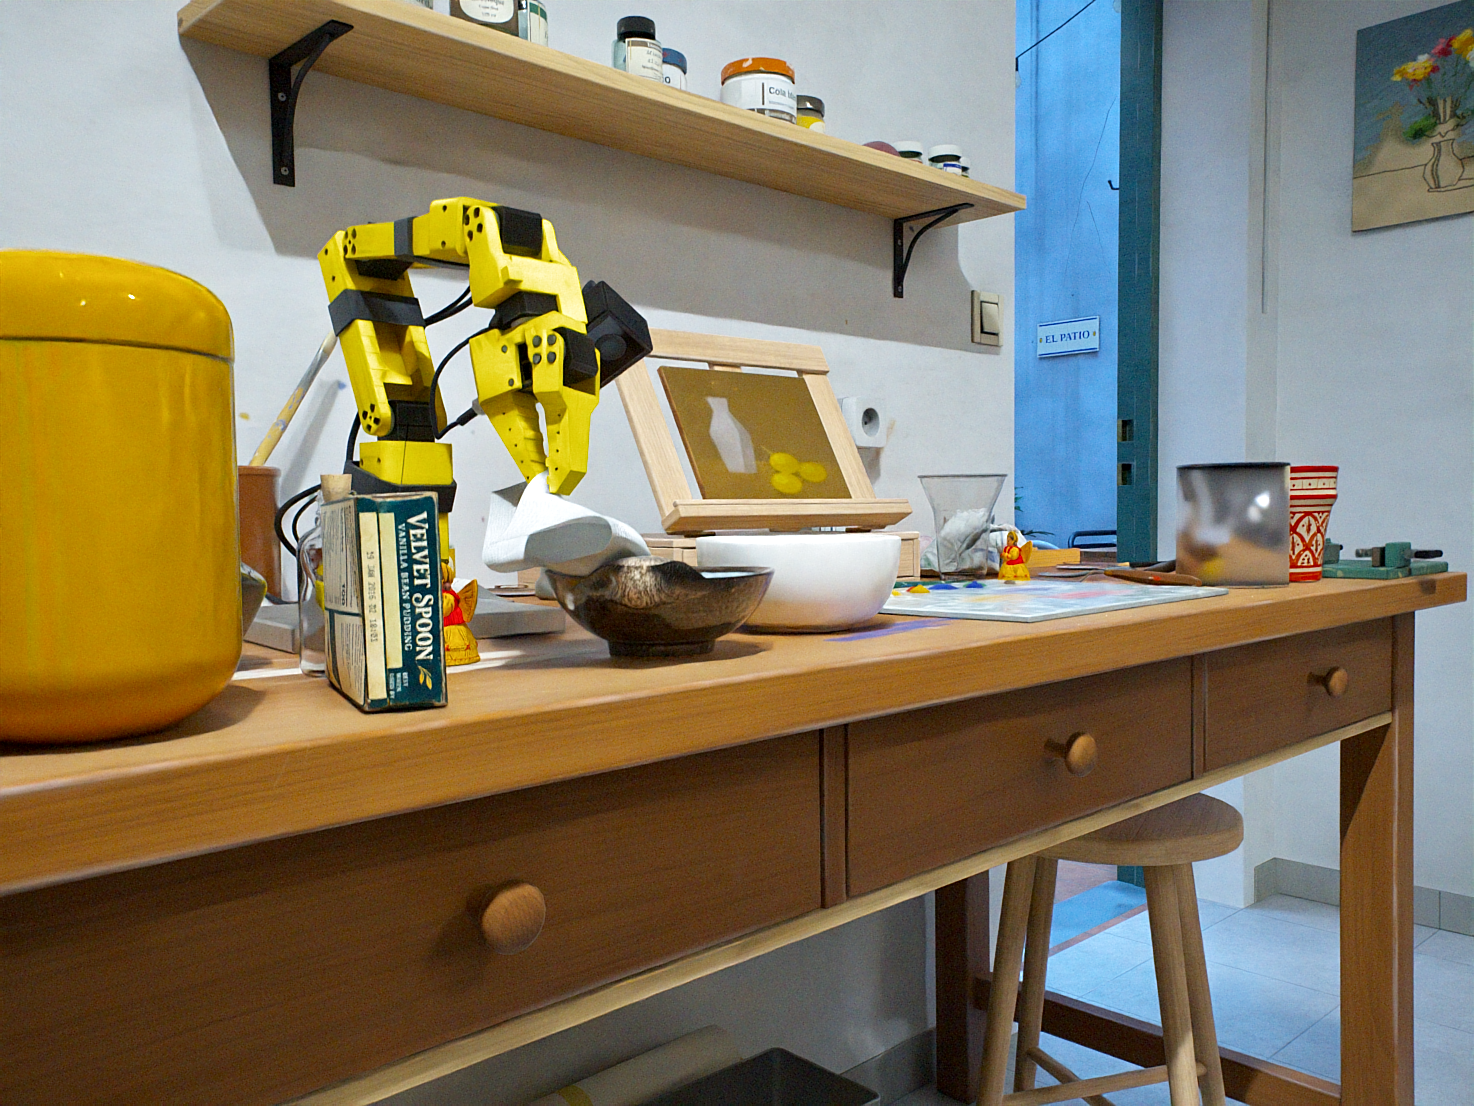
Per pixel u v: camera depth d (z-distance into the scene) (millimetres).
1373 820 1377
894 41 1758
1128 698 948
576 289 725
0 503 403
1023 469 5535
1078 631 808
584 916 582
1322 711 1220
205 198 1091
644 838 607
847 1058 1738
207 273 1094
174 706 440
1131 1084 1403
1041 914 1492
